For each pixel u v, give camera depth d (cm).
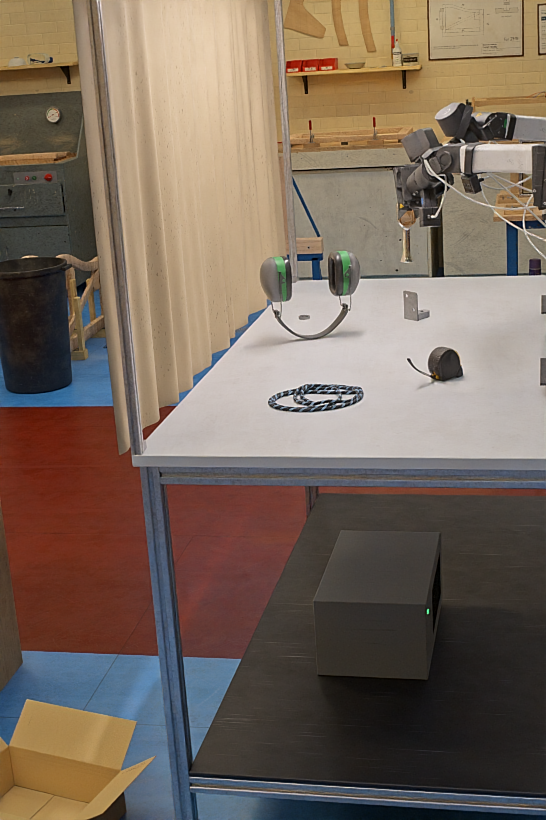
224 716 277.5
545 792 242.4
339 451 231.7
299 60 842.0
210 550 424.9
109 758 283.6
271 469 233.4
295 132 860.0
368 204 795.0
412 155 275.0
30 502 480.1
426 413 250.2
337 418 250.9
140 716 324.5
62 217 830.9
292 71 829.1
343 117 850.8
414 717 271.9
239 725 273.5
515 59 818.2
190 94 282.4
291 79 849.7
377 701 279.3
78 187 848.4
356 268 308.8
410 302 325.6
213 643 360.6
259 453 233.6
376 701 279.4
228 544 428.9
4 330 618.2
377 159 783.2
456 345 299.4
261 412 258.1
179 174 277.0
